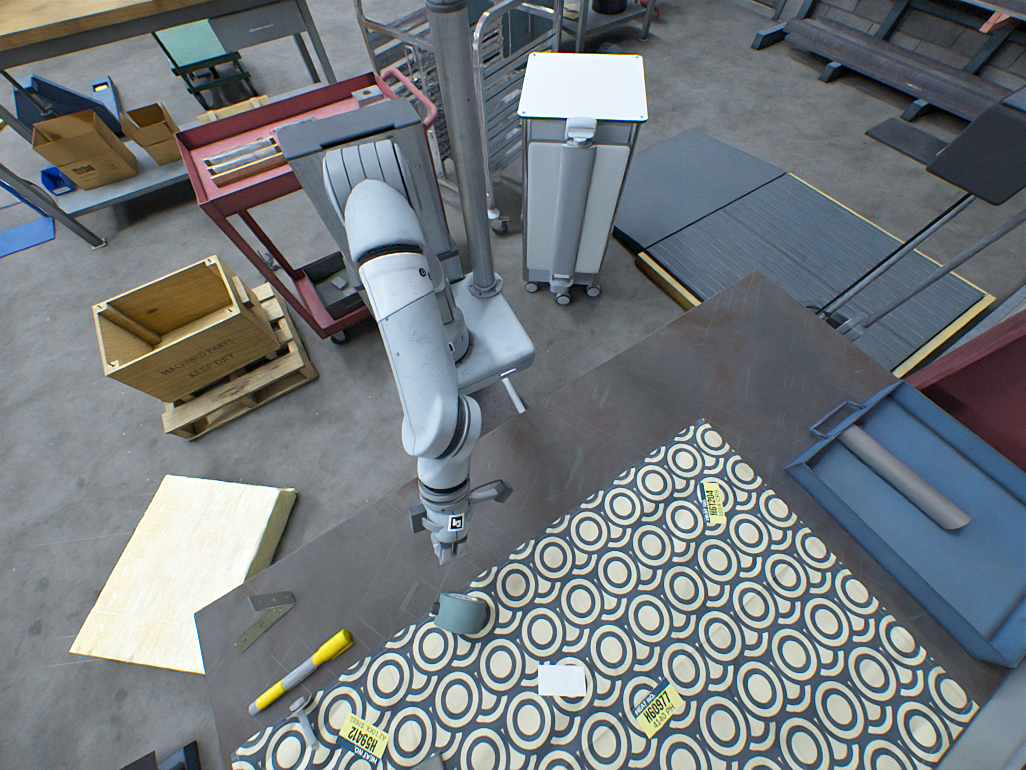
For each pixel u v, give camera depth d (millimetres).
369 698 518
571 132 1135
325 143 556
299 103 1333
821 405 708
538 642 544
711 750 485
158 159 2217
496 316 849
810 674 519
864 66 2725
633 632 547
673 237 2017
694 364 756
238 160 1161
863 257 1916
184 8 1711
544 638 546
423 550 606
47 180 2126
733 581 574
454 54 465
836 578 573
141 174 2210
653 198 2211
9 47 1521
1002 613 544
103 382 1765
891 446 664
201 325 1681
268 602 518
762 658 529
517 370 842
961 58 2629
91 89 2938
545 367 1746
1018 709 471
